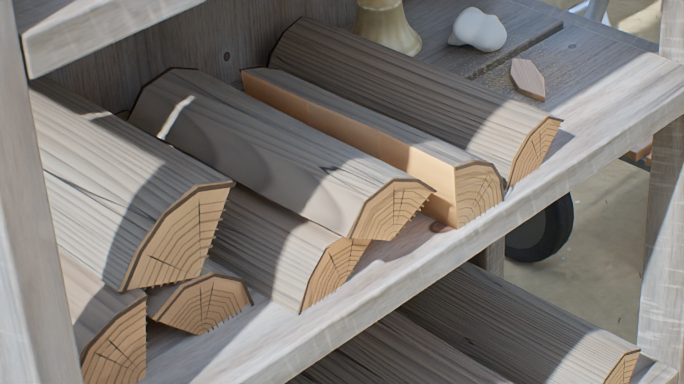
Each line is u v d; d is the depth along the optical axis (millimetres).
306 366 1134
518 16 1546
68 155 1127
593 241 2019
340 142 1205
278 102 1324
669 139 1502
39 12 855
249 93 1350
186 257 1090
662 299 1605
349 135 1273
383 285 1172
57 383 950
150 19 895
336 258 1152
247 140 1200
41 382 939
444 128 1313
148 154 1113
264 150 1187
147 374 1094
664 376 1623
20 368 944
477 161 1210
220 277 1118
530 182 1284
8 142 852
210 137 1223
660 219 1558
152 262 1069
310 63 1417
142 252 1053
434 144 1231
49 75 1292
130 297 1059
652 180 1543
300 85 1325
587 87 1416
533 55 1474
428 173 1221
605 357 1552
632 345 1576
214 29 1414
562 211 1879
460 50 1490
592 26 1541
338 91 1390
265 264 1163
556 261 1985
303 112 1304
